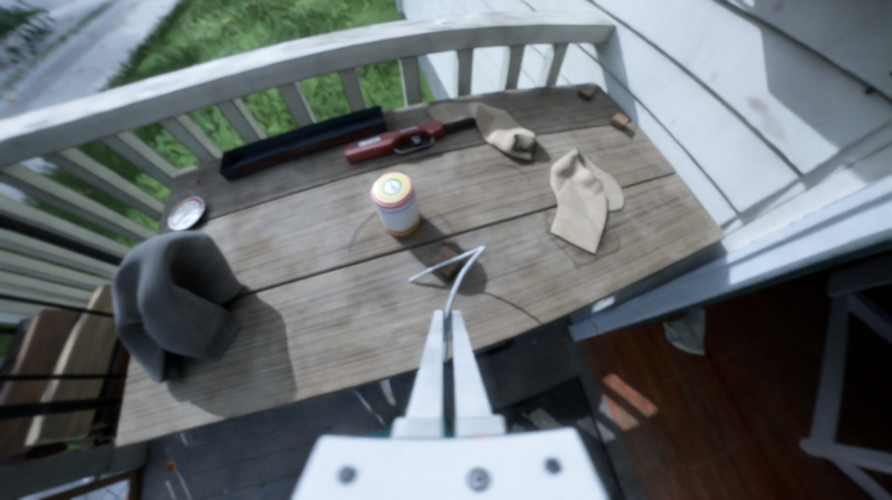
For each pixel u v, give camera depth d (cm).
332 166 40.2
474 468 7.9
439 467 7.9
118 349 52.3
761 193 32.3
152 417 22.3
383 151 40.7
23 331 49.0
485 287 32.3
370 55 39.8
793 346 101.5
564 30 46.0
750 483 76.0
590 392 93.4
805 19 22.5
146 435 21.4
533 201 38.5
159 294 20.5
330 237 34.4
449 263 31.7
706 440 83.8
